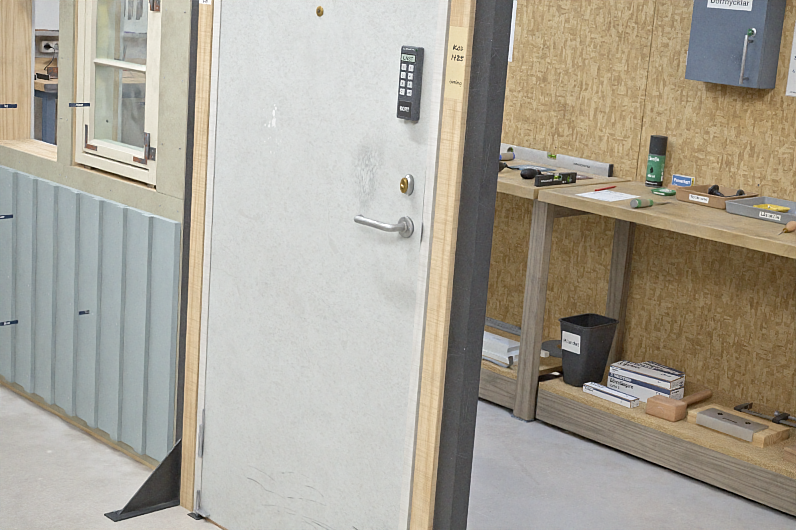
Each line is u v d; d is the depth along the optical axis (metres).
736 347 4.936
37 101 7.767
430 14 3.049
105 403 4.382
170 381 4.096
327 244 3.395
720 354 4.989
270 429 3.648
